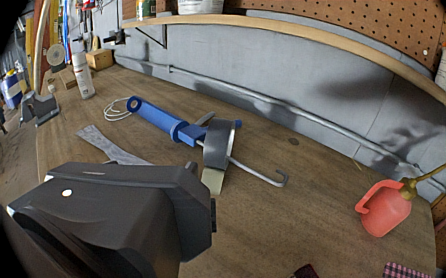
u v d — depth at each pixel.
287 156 0.391
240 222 0.260
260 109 0.512
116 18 0.722
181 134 0.363
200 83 0.601
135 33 0.682
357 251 0.211
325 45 0.317
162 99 0.561
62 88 0.665
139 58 0.760
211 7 0.305
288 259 0.212
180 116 0.484
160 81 0.696
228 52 0.472
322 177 0.346
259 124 0.484
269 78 0.444
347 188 0.323
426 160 0.258
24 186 0.906
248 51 0.436
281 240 0.237
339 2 0.230
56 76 0.896
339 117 0.380
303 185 0.327
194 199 0.075
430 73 0.185
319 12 0.266
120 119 0.452
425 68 0.190
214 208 0.096
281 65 0.405
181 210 0.074
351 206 0.286
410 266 0.156
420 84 0.134
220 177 0.309
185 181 0.081
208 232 0.079
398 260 0.176
